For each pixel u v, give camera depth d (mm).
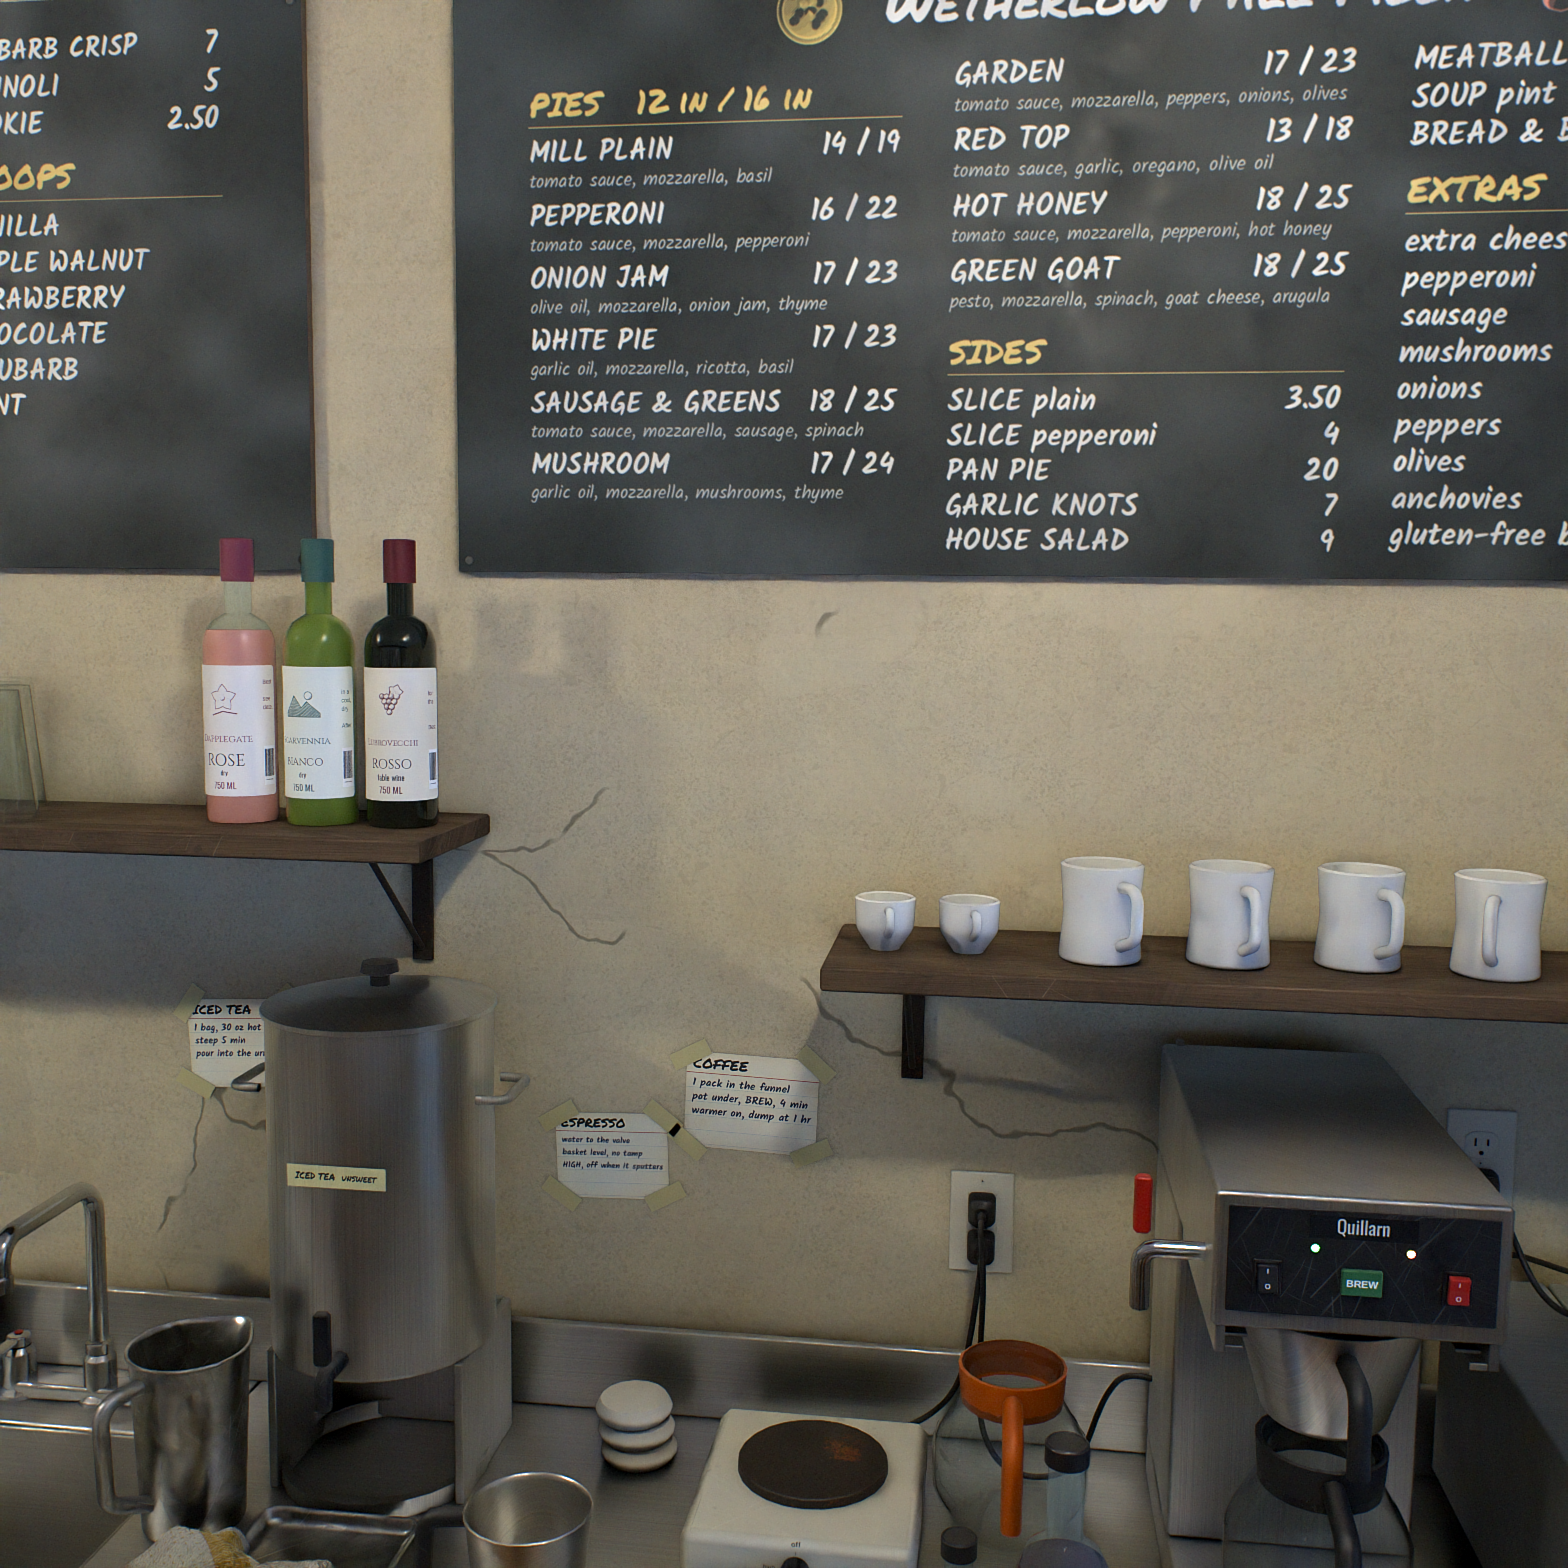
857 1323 1771
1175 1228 1460
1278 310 1584
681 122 1645
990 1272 1743
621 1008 1770
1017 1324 1746
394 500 1744
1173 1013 1686
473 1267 1595
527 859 1766
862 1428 1637
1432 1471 1667
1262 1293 1205
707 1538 1450
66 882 1847
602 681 1733
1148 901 1677
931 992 1496
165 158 1725
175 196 1728
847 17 1611
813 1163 1758
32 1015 1871
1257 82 1564
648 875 1749
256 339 1733
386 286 1719
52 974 1862
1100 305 1607
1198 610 1638
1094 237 1601
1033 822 1684
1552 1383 1382
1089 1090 1707
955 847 1699
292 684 1630
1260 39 1560
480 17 1662
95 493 1778
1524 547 1576
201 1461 1513
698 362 1669
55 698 1824
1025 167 1603
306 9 1699
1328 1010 1446
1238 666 1638
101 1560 1499
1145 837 1670
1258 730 1642
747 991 1748
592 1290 1810
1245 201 1578
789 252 1644
